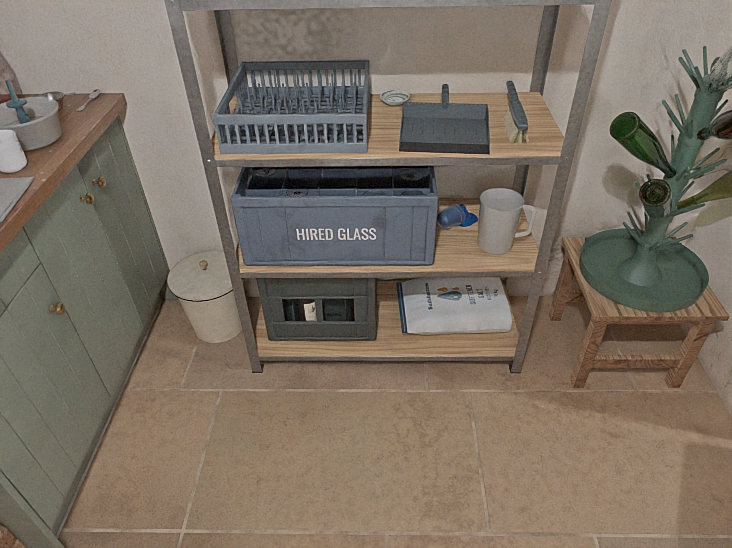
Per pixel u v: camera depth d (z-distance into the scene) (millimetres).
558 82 1771
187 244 2223
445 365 2089
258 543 1596
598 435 1846
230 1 1245
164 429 1896
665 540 1581
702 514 1636
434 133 1563
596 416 1903
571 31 1670
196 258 2145
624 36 1677
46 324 1465
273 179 1845
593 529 1608
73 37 1709
